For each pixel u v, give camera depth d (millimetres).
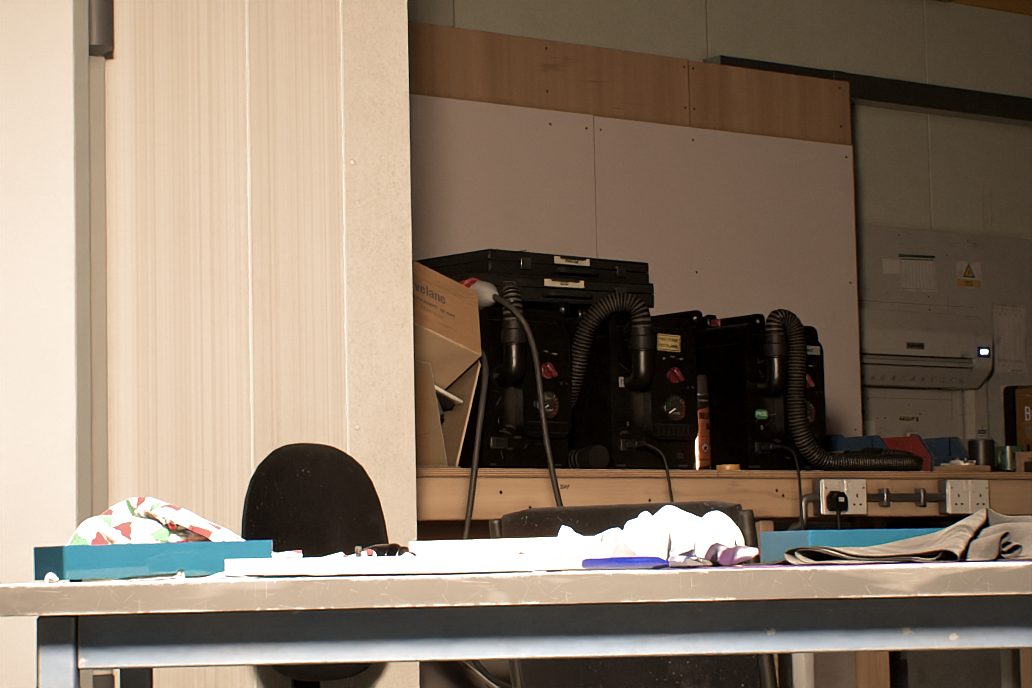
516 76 8034
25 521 4093
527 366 5703
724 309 8478
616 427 5895
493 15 9016
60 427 4145
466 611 1810
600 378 5929
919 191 10279
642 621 1814
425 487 5429
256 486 4232
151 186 4448
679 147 8416
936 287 10188
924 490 6321
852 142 10068
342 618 1806
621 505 3281
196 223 4497
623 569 2068
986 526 2082
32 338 4127
